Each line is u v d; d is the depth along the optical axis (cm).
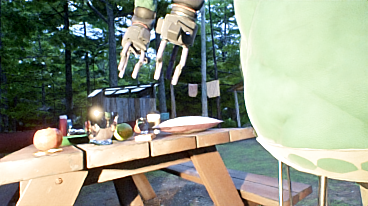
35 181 49.7
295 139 15.5
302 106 15.0
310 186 94.0
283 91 15.8
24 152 48.9
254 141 620.6
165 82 1634.2
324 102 14.1
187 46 46.8
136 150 46.4
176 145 52.8
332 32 13.4
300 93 15.1
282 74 16.0
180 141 53.7
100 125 48.0
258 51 17.7
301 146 15.2
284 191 89.7
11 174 33.1
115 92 664.0
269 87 16.7
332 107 13.8
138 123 103.1
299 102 15.2
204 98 1023.8
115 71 870.7
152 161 72.9
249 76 19.3
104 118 48.2
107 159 42.4
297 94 15.3
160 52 47.1
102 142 48.9
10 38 1603.5
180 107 1491.9
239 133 68.9
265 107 17.2
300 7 14.3
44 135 49.5
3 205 103.7
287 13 14.8
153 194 211.1
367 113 12.6
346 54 13.2
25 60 1769.9
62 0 734.5
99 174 62.0
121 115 591.7
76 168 38.7
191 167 154.9
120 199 83.0
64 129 145.9
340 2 13.1
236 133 68.0
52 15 1404.6
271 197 84.4
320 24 13.6
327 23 13.4
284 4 15.0
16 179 33.4
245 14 19.5
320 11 13.6
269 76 16.9
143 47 62.3
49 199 50.9
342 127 13.4
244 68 23.8
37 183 49.9
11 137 288.3
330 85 13.7
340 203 161.2
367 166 13.4
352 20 12.9
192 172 138.1
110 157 42.9
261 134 19.6
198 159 80.6
